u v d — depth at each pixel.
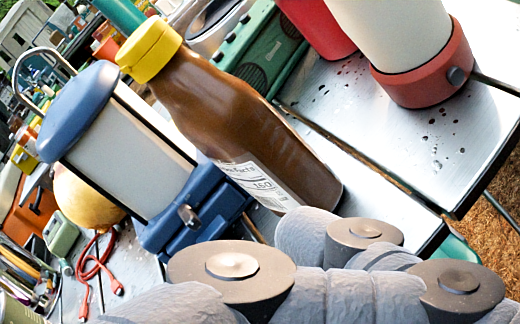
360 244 0.119
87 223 0.499
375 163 0.312
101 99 0.307
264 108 0.264
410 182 0.276
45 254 0.670
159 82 0.249
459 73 0.273
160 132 0.344
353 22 0.272
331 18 0.396
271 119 0.267
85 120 0.301
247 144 0.260
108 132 0.319
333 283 0.070
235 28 0.494
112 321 0.057
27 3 5.840
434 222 0.243
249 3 0.525
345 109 0.374
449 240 0.727
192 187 0.355
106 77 0.318
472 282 0.069
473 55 0.302
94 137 0.314
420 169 0.276
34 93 3.235
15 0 23.067
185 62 0.249
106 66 0.326
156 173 0.345
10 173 1.379
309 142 0.380
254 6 0.501
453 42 0.275
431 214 0.249
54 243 0.607
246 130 0.256
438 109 0.297
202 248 0.081
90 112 0.302
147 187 0.345
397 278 0.071
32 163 1.222
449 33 0.276
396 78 0.295
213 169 0.357
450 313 0.062
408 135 0.303
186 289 0.064
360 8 0.259
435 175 0.264
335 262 0.122
